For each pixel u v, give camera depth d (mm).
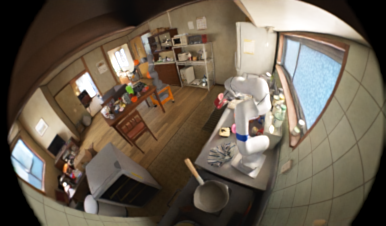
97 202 594
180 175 1379
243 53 1530
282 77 910
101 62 2801
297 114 512
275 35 1019
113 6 105
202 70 2953
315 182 140
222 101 827
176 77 3057
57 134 1261
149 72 2033
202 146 1690
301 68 512
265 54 1327
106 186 549
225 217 415
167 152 1692
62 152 1327
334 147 114
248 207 490
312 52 317
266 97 384
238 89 512
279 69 1081
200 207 428
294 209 159
